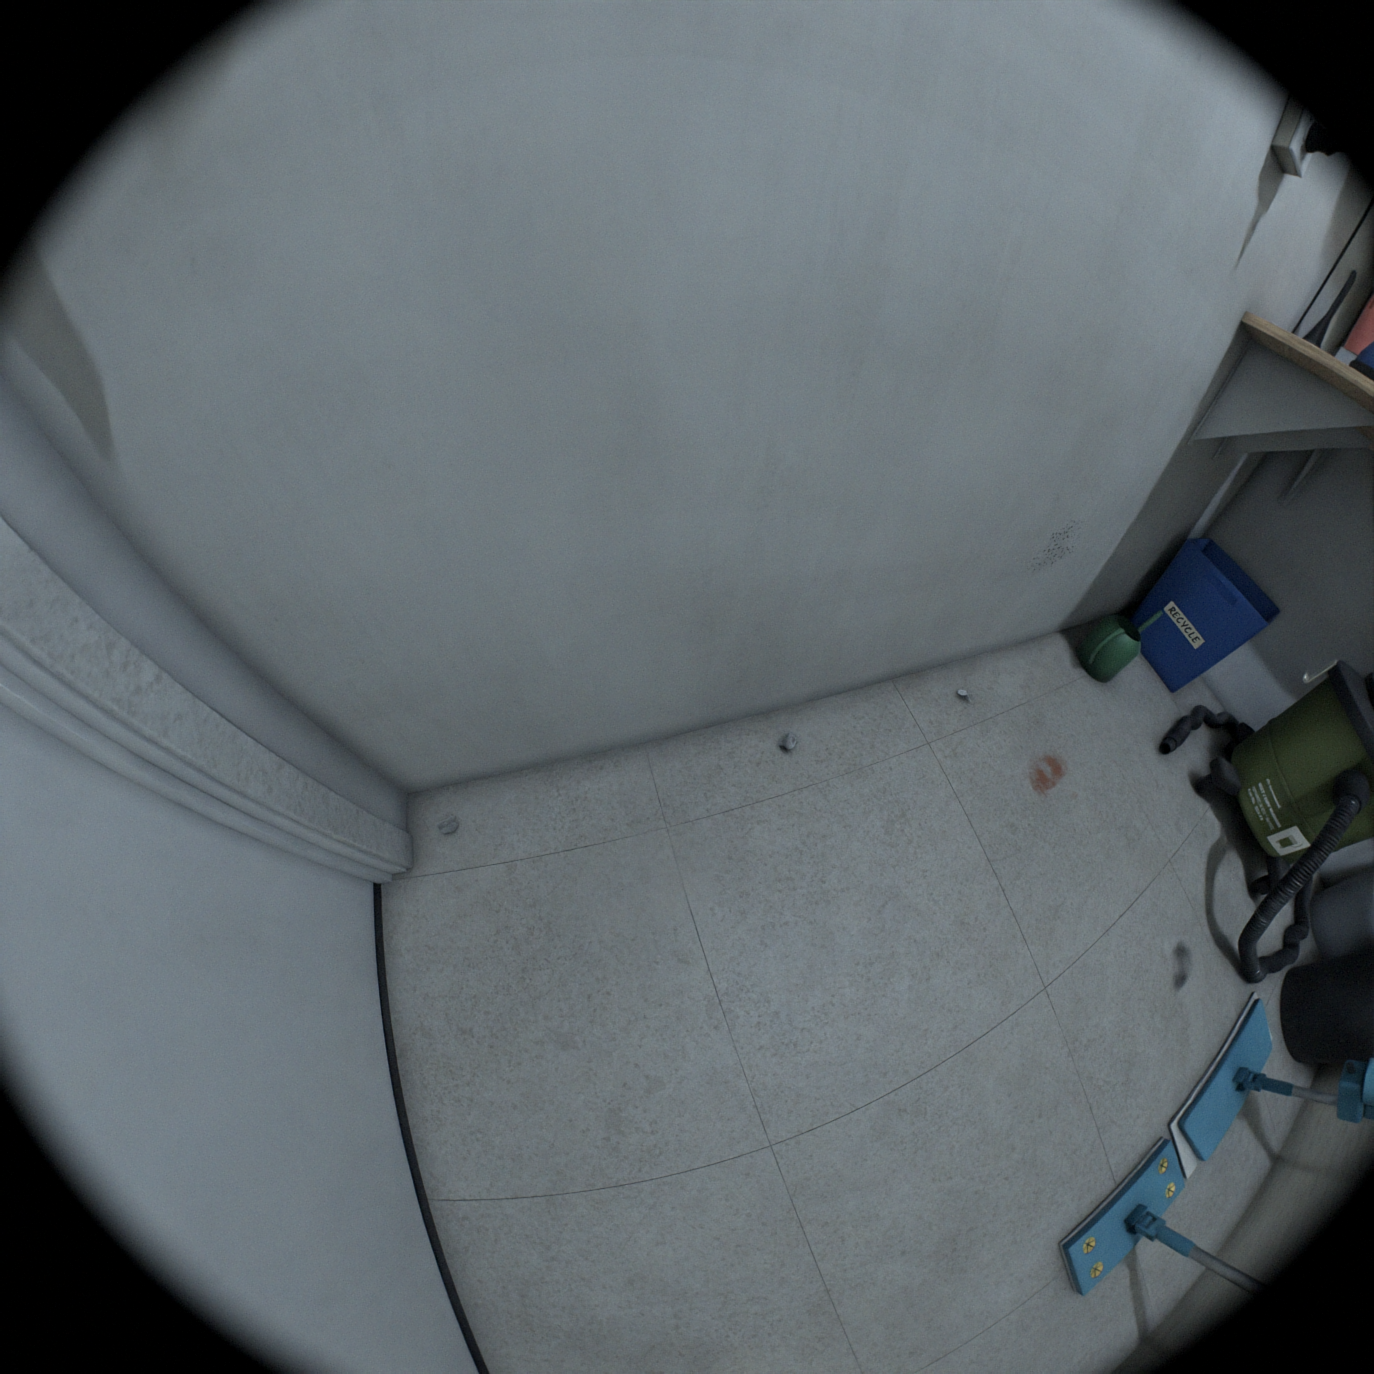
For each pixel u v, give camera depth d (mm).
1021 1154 274
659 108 99
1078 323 234
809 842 561
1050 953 446
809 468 331
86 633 100
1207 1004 338
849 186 147
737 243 172
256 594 229
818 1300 180
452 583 311
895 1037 399
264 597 235
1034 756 652
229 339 103
